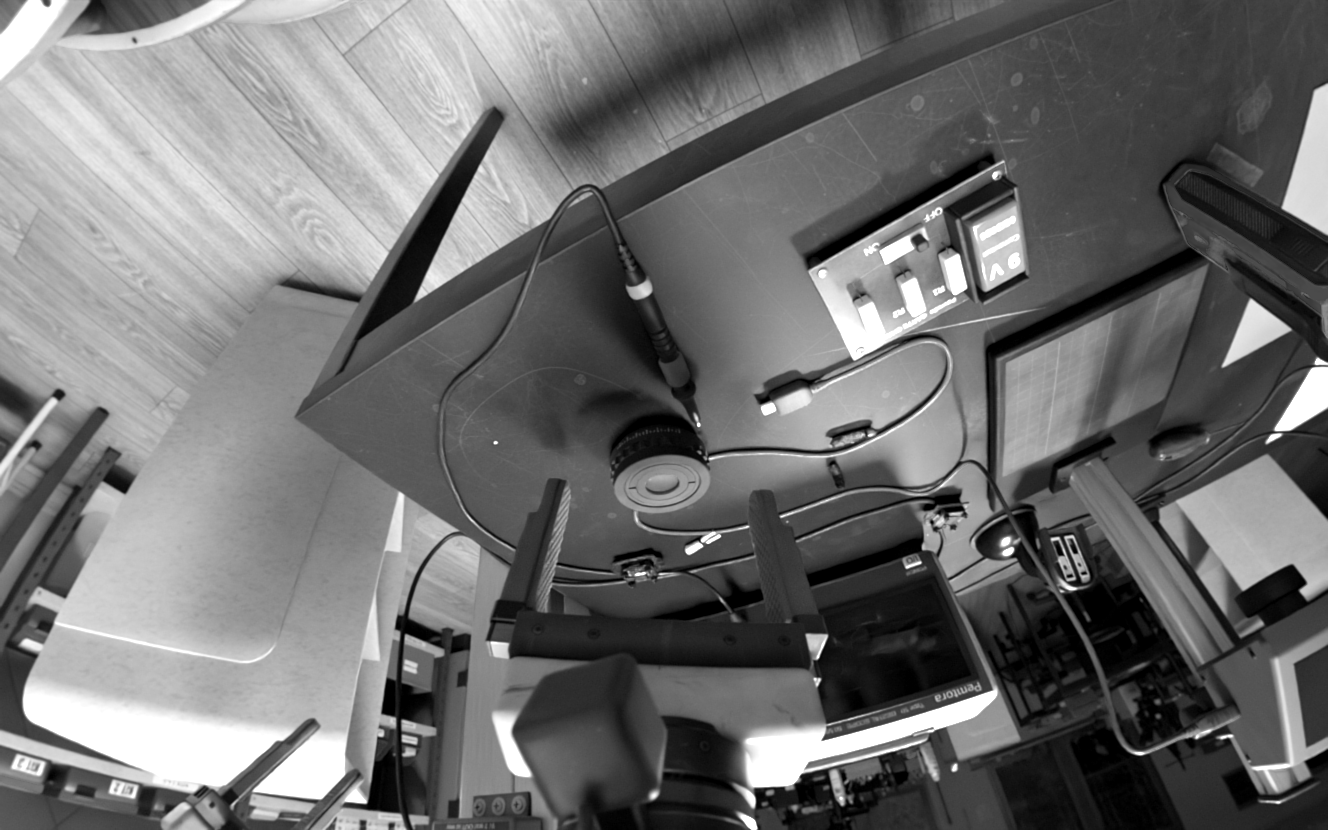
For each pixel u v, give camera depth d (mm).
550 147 851
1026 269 225
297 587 570
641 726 92
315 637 540
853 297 244
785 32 744
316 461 698
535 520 249
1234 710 182
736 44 754
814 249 236
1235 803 3260
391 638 1015
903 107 188
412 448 304
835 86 213
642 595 483
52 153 663
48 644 387
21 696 975
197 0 306
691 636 181
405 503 1259
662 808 120
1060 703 2393
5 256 766
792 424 325
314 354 833
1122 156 205
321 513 651
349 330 328
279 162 787
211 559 538
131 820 1085
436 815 1736
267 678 484
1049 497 455
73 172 699
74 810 960
